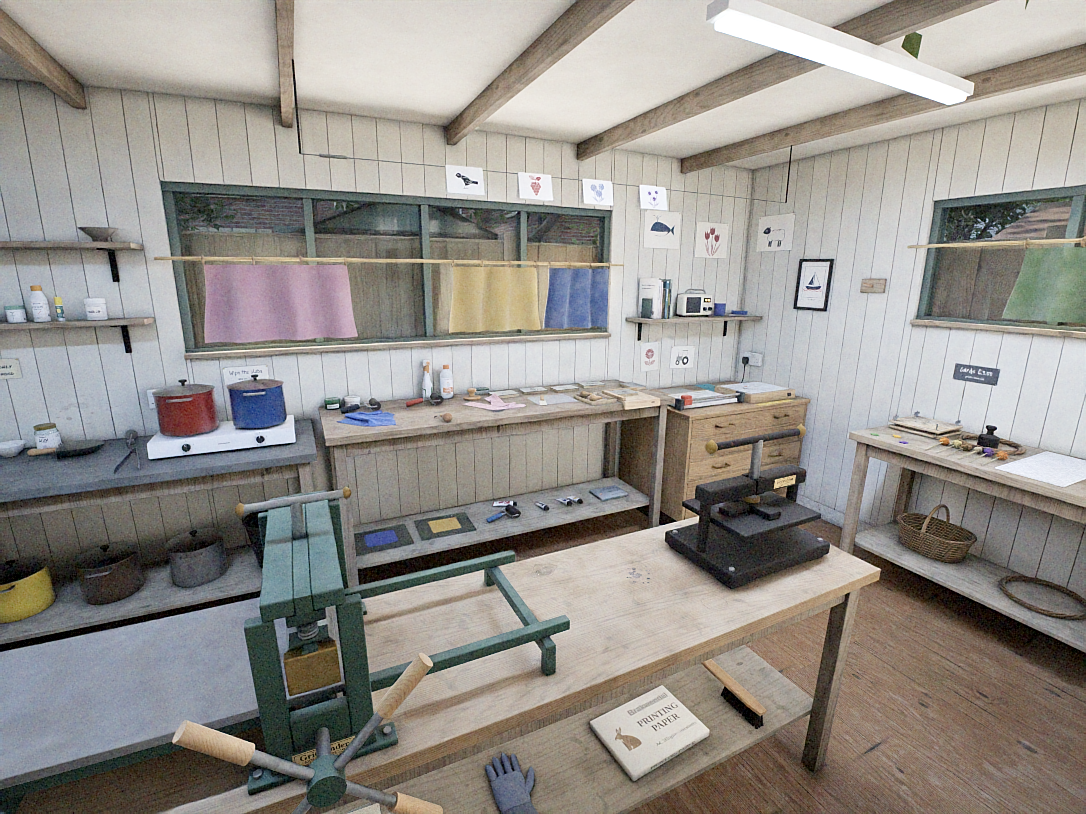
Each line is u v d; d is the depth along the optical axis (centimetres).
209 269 229.8
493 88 204.5
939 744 169.8
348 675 82.2
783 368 356.8
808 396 341.0
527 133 278.7
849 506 262.4
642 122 244.2
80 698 81.5
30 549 226.9
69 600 211.2
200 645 94.9
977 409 252.7
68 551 233.7
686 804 151.5
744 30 130.0
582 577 139.7
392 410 262.6
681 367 372.5
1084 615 201.0
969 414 256.2
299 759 81.6
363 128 249.4
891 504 297.2
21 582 195.8
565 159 298.8
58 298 205.1
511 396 293.7
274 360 255.3
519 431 260.2
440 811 84.4
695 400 305.9
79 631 223.4
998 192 234.9
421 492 305.9
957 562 243.5
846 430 318.7
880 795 152.8
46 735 74.2
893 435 248.1
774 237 351.6
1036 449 228.5
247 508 88.9
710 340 379.4
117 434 232.7
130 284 222.6
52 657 90.4
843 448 321.7
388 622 120.5
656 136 282.3
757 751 169.1
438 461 306.2
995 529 250.2
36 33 155.4
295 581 79.9
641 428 336.9
